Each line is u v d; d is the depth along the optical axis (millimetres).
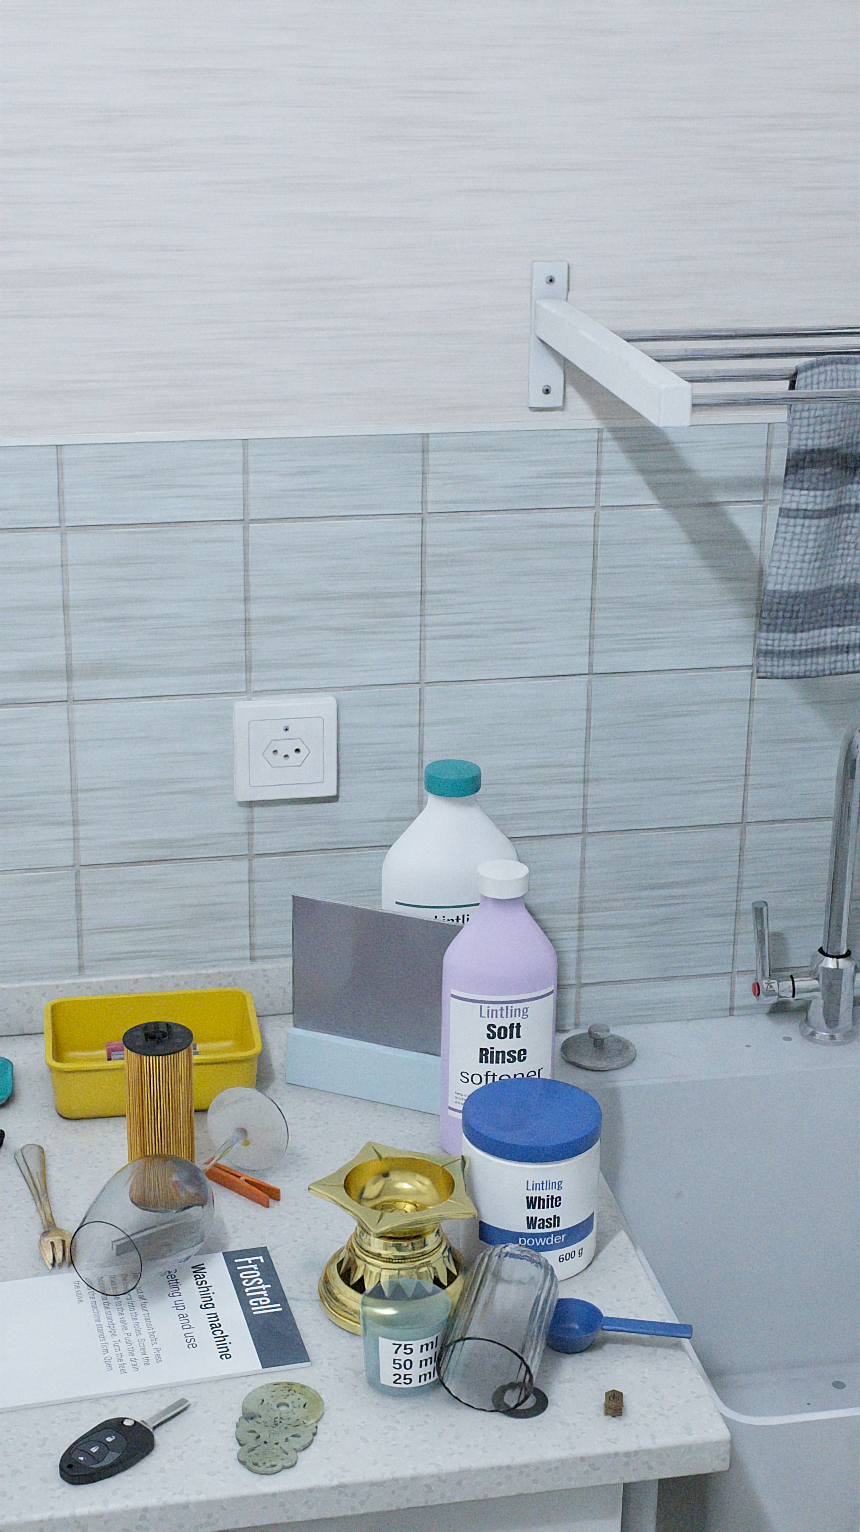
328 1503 1476
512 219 1878
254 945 2058
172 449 1887
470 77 1832
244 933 2052
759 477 1996
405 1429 1521
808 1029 2132
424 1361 1539
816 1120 2094
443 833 1891
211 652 1955
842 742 2036
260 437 1897
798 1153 2101
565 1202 1660
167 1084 1730
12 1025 2025
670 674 2045
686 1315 2128
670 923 2133
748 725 2078
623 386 1660
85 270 1825
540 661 2016
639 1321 1605
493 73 1834
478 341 1907
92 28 1763
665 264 1916
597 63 1847
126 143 1798
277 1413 1530
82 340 1844
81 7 1756
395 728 2012
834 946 2101
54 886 2001
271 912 2050
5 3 1745
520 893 1770
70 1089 1877
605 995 2146
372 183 1845
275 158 1824
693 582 2019
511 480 1953
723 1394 2139
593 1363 1592
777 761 2096
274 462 1908
